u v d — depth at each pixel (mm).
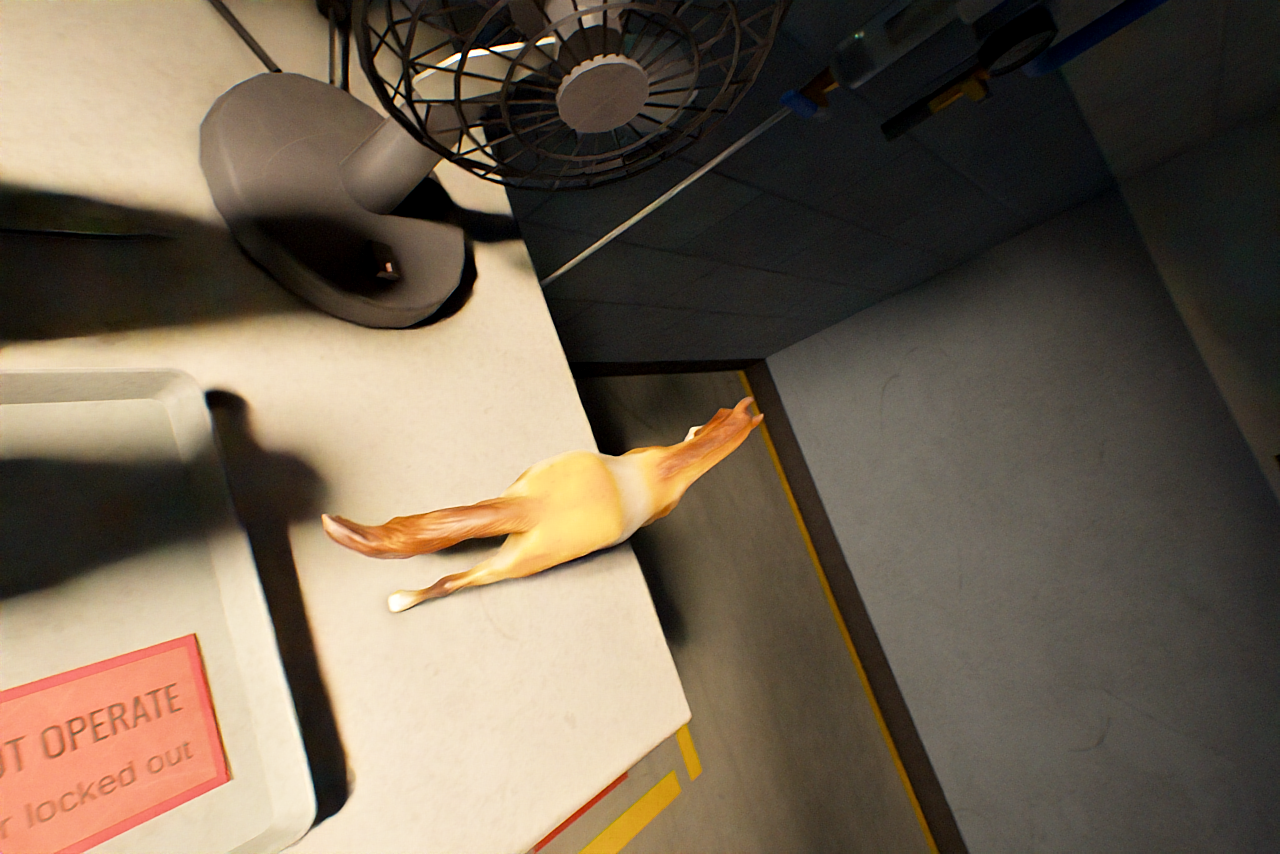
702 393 2557
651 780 1731
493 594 446
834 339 2646
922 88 1135
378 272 428
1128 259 2163
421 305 456
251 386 381
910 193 1571
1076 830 2382
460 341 501
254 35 467
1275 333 2014
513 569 350
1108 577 2260
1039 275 2283
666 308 1732
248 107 414
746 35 851
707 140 1042
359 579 386
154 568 318
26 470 300
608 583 526
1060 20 1099
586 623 496
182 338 365
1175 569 2172
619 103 340
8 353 313
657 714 517
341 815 343
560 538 339
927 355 2476
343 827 342
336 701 357
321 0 501
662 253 1387
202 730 310
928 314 2464
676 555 2109
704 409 2528
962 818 2567
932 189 1599
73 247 346
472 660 420
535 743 432
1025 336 2316
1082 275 2224
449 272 483
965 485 2449
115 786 285
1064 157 1724
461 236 506
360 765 356
